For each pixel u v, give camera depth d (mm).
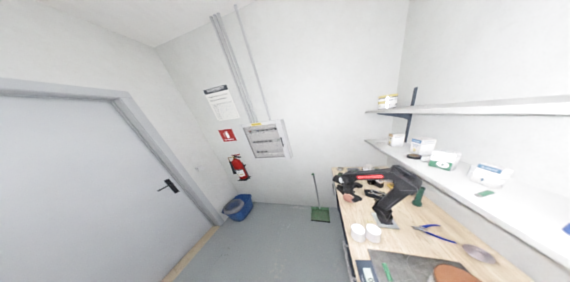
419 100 680
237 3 798
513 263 396
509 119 366
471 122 459
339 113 1014
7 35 566
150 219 1012
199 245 1303
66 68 692
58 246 663
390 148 760
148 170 1036
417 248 471
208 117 1323
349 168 1119
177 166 1143
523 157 350
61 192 688
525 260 370
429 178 431
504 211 279
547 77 298
